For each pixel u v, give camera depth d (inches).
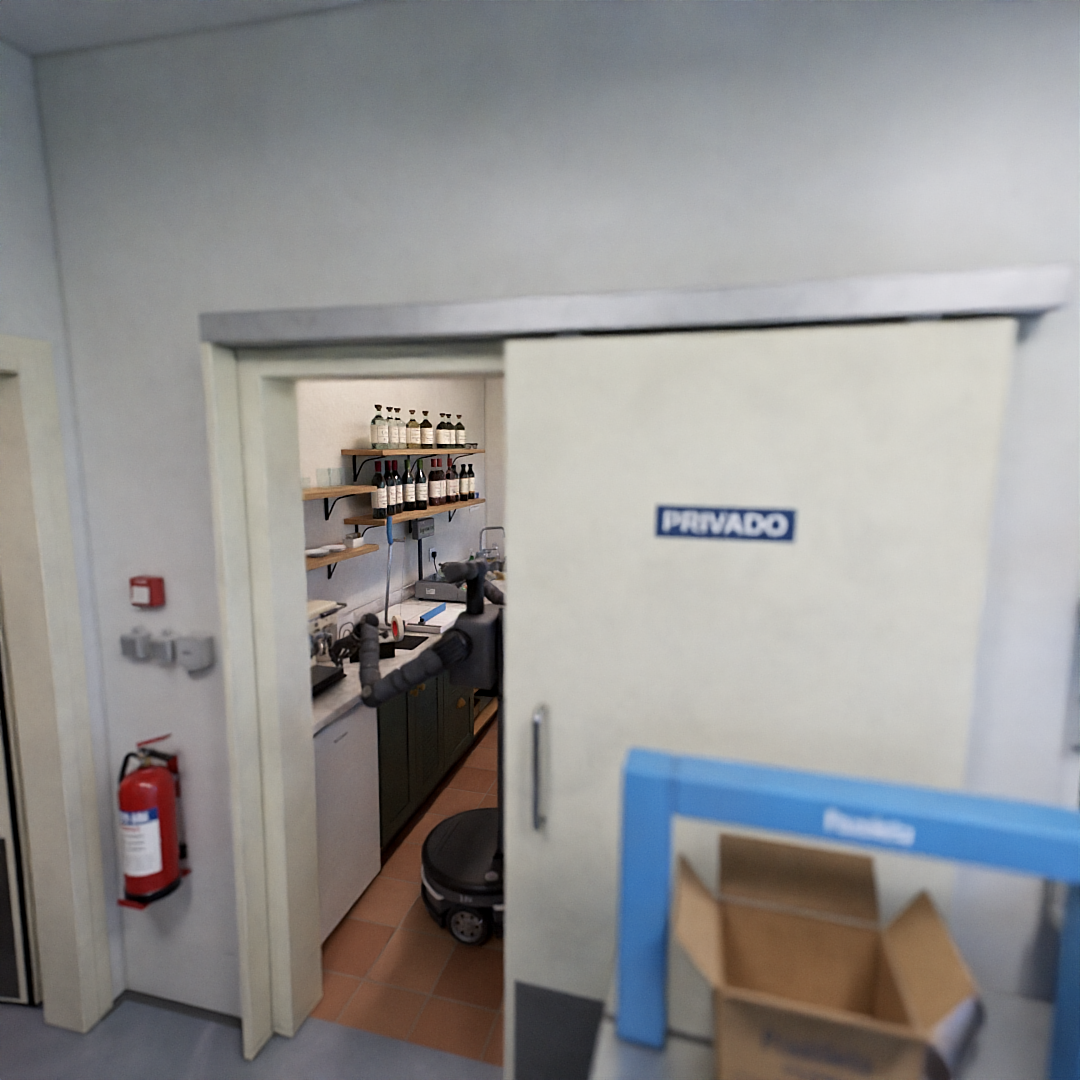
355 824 101.56
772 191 54.88
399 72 61.66
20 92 70.68
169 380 73.29
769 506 55.29
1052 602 53.86
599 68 57.06
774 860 52.54
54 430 74.82
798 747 57.55
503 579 184.01
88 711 80.49
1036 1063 47.72
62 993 83.11
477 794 137.34
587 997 66.68
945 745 54.40
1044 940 57.77
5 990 86.95
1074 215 49.95
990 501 51.02
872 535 53.53
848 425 52.83
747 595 56.81
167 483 75.39
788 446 54.22
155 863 76.69
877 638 54.56
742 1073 43.40
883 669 54.79
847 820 41.85
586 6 56.66
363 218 64.62
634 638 60.03
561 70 57.89
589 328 56.55
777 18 53.12
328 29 62.85
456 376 68.17
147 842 75.94
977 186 51.22
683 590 58.21
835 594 54.92
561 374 58.32
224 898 82.05
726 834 54.09
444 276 63.30
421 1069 77.96
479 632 92.96
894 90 51.75
